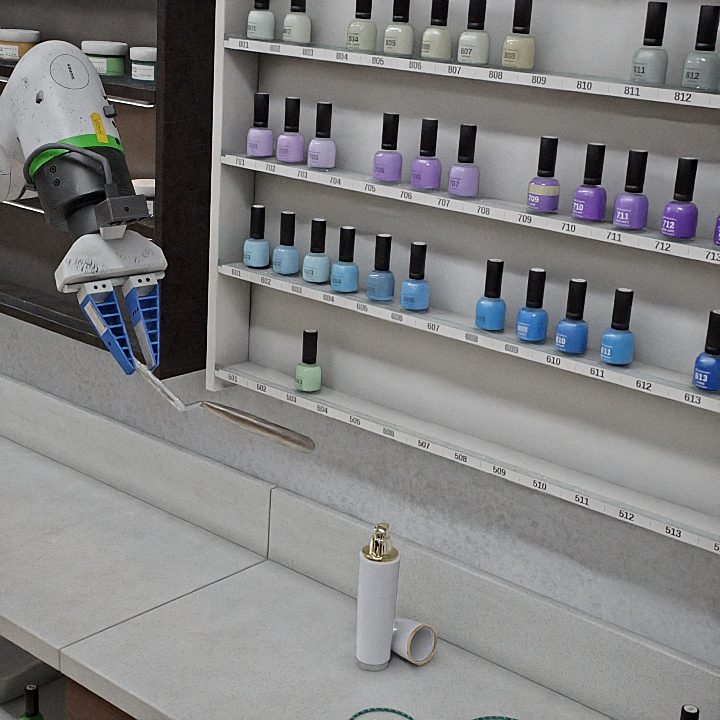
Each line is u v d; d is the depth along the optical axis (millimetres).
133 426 1852
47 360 1960
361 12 1372
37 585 1581
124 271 1357
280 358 1609
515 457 1375
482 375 1407
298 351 1586
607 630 1356
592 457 1333
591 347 1309
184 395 1764
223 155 1529
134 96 1571
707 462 1248
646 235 1204
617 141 1247
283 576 1643
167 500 1803
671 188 1219
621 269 1270
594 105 1256
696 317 1227
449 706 1376
